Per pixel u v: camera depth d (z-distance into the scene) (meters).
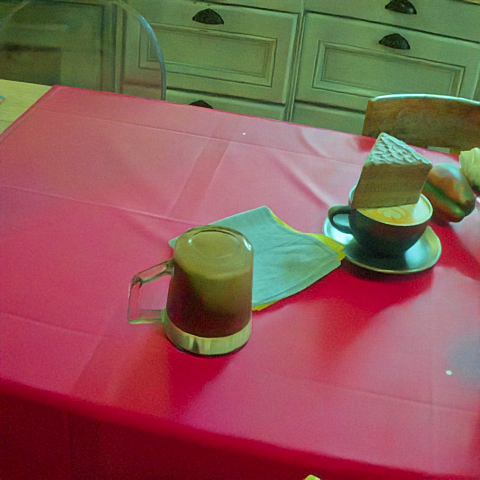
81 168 1.035
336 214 0.885
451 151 1.303
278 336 0.773
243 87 1.990
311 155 1.147
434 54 1.899
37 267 0.826
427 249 0.920
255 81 1.978
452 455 0.647
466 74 1.913
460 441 0.664
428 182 1.001
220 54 1.965
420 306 0.844
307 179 1.079
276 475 0.647
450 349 0.782
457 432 0.674
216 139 1.159
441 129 1.284
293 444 0.644
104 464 0.691
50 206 0.941
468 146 1.292
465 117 1.271
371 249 0.891
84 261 0.847
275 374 0.722
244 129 1.201
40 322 0.746
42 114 1.178
